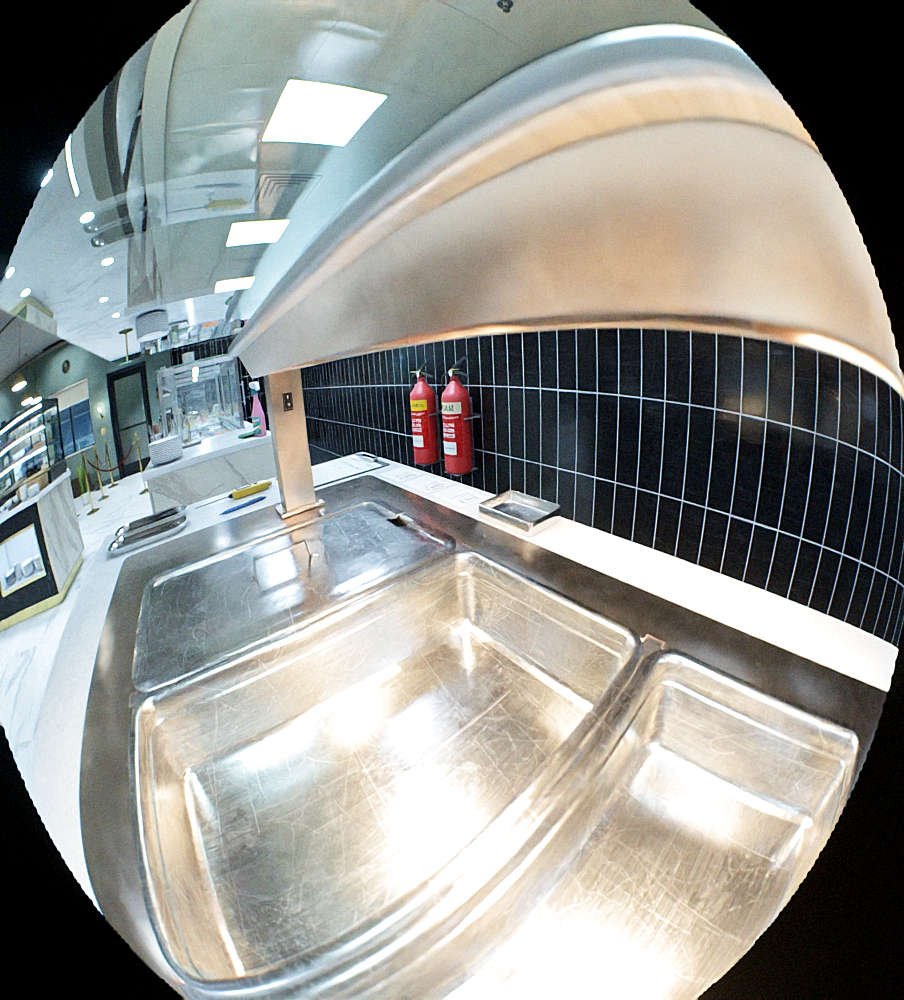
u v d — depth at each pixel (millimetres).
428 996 156
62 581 2139
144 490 5304
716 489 1089
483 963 181
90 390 5931
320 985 112
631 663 327
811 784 161
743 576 1038
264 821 296
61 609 2000
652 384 1221
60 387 5252
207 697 349
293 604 473
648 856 231
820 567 757
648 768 315
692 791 271
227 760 355
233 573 555
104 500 5309
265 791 329
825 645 249
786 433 825
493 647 532
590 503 1570
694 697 300
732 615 359
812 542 783
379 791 340
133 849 150
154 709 303
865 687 148
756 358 866
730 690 267
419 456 2282
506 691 454
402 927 153
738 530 1037
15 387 2561
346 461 1190
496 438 1964
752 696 246
